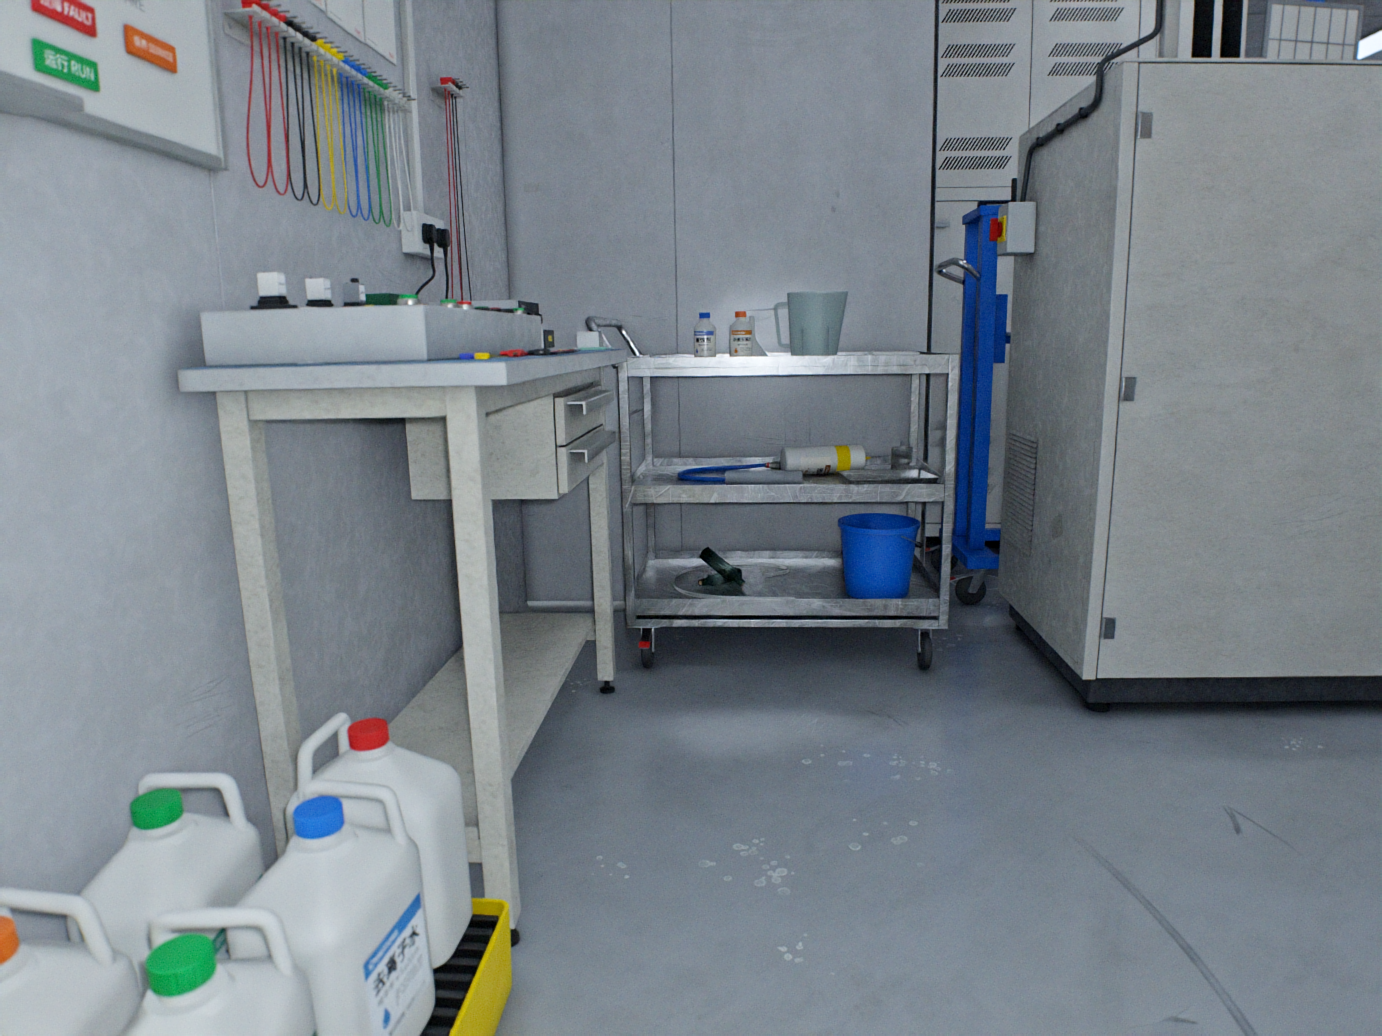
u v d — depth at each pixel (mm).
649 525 2731
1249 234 1727
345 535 1578
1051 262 2128
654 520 2735
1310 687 1943
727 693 2158
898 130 2505
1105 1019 1087
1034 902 1328
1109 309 1780
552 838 1534
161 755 1065
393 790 898
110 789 973
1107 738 1869
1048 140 2129
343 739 1081
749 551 2750
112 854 973
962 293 3174
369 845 869
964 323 2923
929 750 1838
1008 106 3032
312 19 1435
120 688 994
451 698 1657
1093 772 1724
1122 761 1765
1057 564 2107
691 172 2565
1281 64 1658
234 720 1224
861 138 2516
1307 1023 1059
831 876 1411
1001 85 3019
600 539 2087
